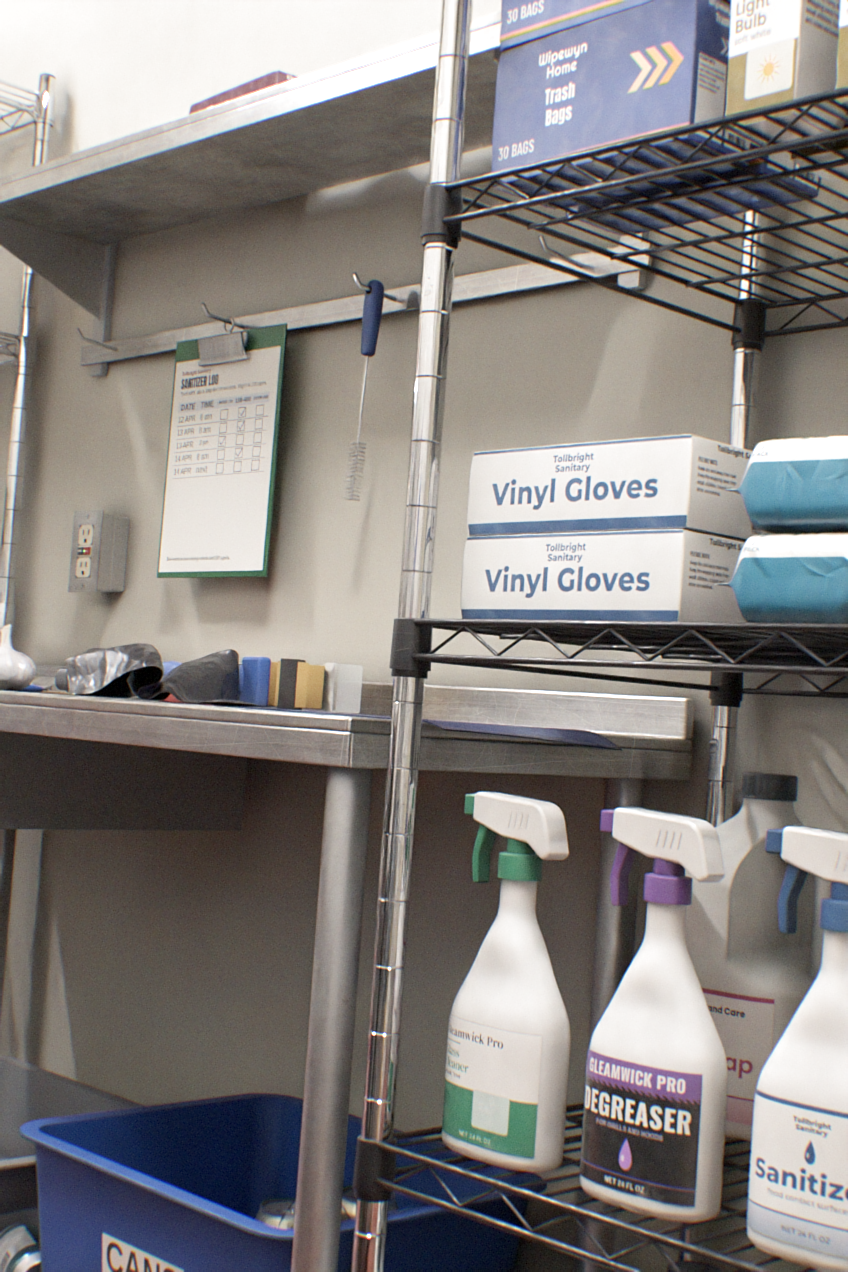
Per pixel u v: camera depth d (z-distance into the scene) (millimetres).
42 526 2580
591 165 1283
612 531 1233
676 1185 1153
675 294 1757
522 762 1510
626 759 1610
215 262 2323
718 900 1428
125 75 2518
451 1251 1610
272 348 2154
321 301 2157
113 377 2476
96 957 2391
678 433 1740
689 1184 1151
